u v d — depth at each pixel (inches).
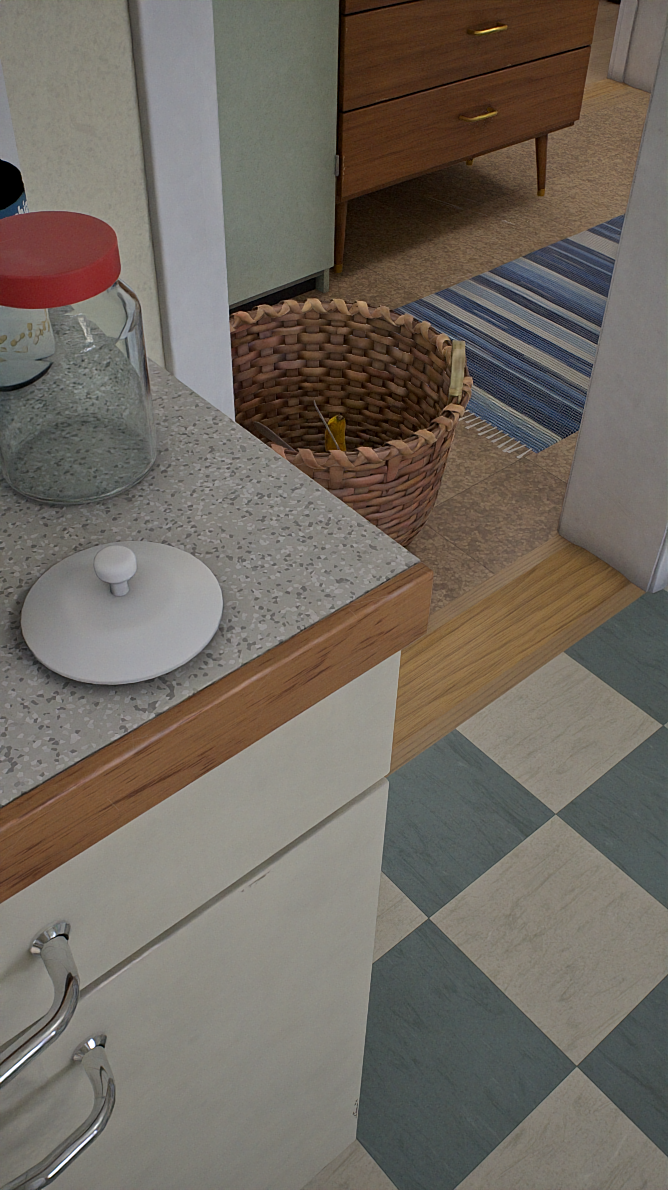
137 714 16.60
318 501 20.61
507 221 113.00
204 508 20.38
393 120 94.57
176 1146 28.34
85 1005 20.64
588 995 49.94
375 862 26.54
